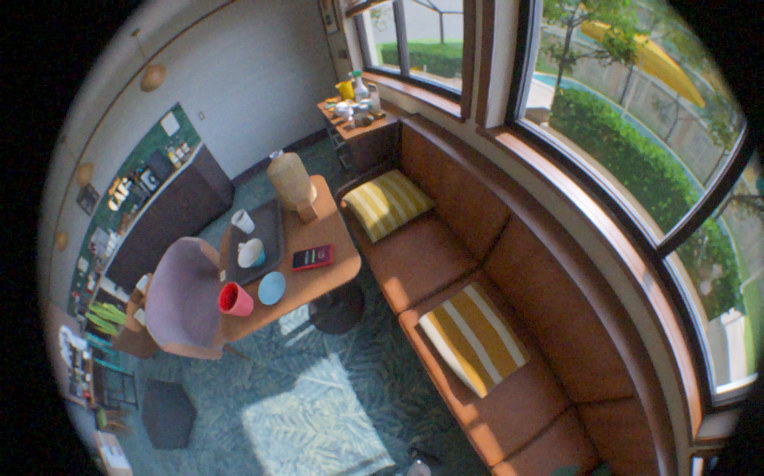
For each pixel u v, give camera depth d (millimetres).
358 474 830
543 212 610
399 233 1065
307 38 1326
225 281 678
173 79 692
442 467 832
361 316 1331
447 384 717
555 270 546
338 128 1076
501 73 487
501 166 730
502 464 525
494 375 675
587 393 486
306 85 1837
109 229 939
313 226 756
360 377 1144
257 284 657
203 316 925
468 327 778
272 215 815
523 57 409
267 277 647
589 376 478
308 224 764
